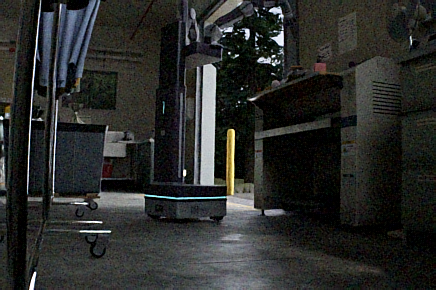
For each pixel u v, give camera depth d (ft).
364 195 7.771
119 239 6.752
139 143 27.073
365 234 7.713
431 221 5.764
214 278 4.370
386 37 9.620
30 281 2.055
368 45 10.237
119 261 5.055
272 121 11.576
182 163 9.504
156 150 9.863
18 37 1.572
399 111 8.180
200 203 9.486
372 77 8.006
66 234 5.071
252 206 14.750
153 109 29.839
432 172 5.809
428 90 5.937
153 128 29.759
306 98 10.359
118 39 29.285
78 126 11.305
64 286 3.781
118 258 5.233
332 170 11.063
